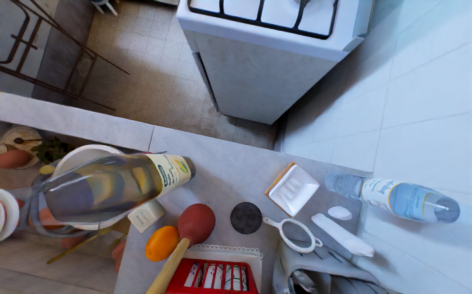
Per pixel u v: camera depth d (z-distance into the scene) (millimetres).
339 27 365
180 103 1280
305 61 424
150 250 251
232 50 444
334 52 372
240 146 341
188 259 315
